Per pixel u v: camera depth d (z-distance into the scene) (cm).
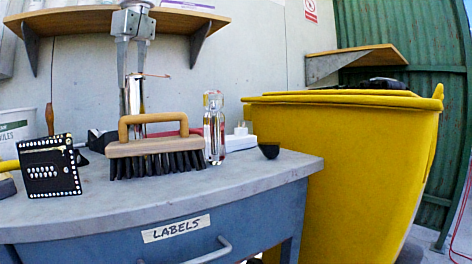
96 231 20.1
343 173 50.9
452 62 80.3
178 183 32.0
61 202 21.3
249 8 99.0
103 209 21.7
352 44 144.9
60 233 17.1
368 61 118.6
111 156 30.7
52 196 22.0
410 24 99.9
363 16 129.4
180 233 28.5
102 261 21.5
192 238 29.8
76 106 61.3
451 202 85.4
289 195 41.7
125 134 33.6
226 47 95.2
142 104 43.2
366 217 45.7
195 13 62.1
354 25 138.4
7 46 33.7
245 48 101.4
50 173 21.6
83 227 19.1
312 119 57.2
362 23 131.9
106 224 21.0
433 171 101.1
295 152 51.4
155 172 37.0
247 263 99.1
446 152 92.3
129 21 33.9
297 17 120.8
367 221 45.4
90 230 19.7
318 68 121.6
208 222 31.1
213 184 31.8
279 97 64.3
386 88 47.4
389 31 115.0
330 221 56.1
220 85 96.5
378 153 41.8
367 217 45.4
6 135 29.4
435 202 96.0
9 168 21.8
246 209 35.4
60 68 54.7
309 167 42.4
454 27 71.5
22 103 46.6
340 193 52.3
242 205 34.7
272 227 40.2
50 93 53.8
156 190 28.9
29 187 19.7
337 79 155.3
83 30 54.7
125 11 32.1
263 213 38.0
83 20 47.2
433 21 83.9
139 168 33.8
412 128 34.0
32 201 19.4
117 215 21.8
